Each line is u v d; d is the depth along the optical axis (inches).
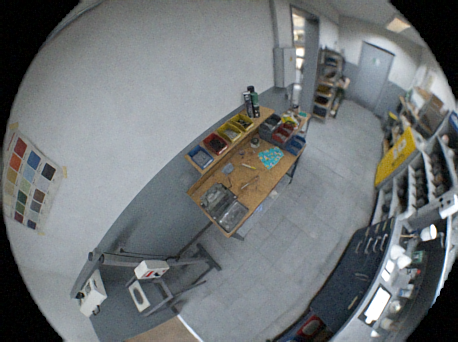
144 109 20.78
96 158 17.32
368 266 23.88
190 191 44.12
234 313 44.92
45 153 6.98
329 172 73.41
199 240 69.74
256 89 40.17
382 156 66.52
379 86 65.04
